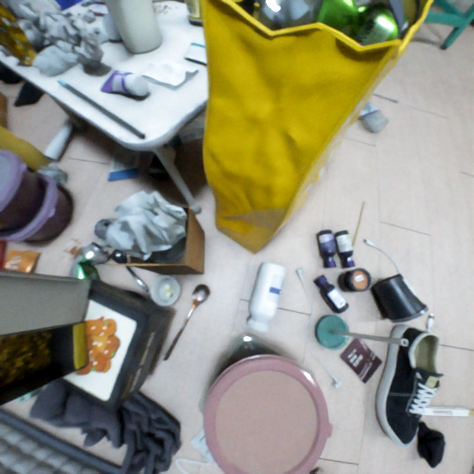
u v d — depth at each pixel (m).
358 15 0.169
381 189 0.523
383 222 0.492
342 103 0.138
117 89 0.249
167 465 0.315
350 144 0.572
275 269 0.390
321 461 0.328
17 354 0.198
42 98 0.657
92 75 0.280
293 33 0.137
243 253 0.463
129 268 0.433
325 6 0.175
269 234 0.354
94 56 0.251
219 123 0.223
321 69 0.134
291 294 0.435
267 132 0.207
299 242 0.472
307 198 0.509
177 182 0.364
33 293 0.180
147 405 0.340
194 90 0.261
